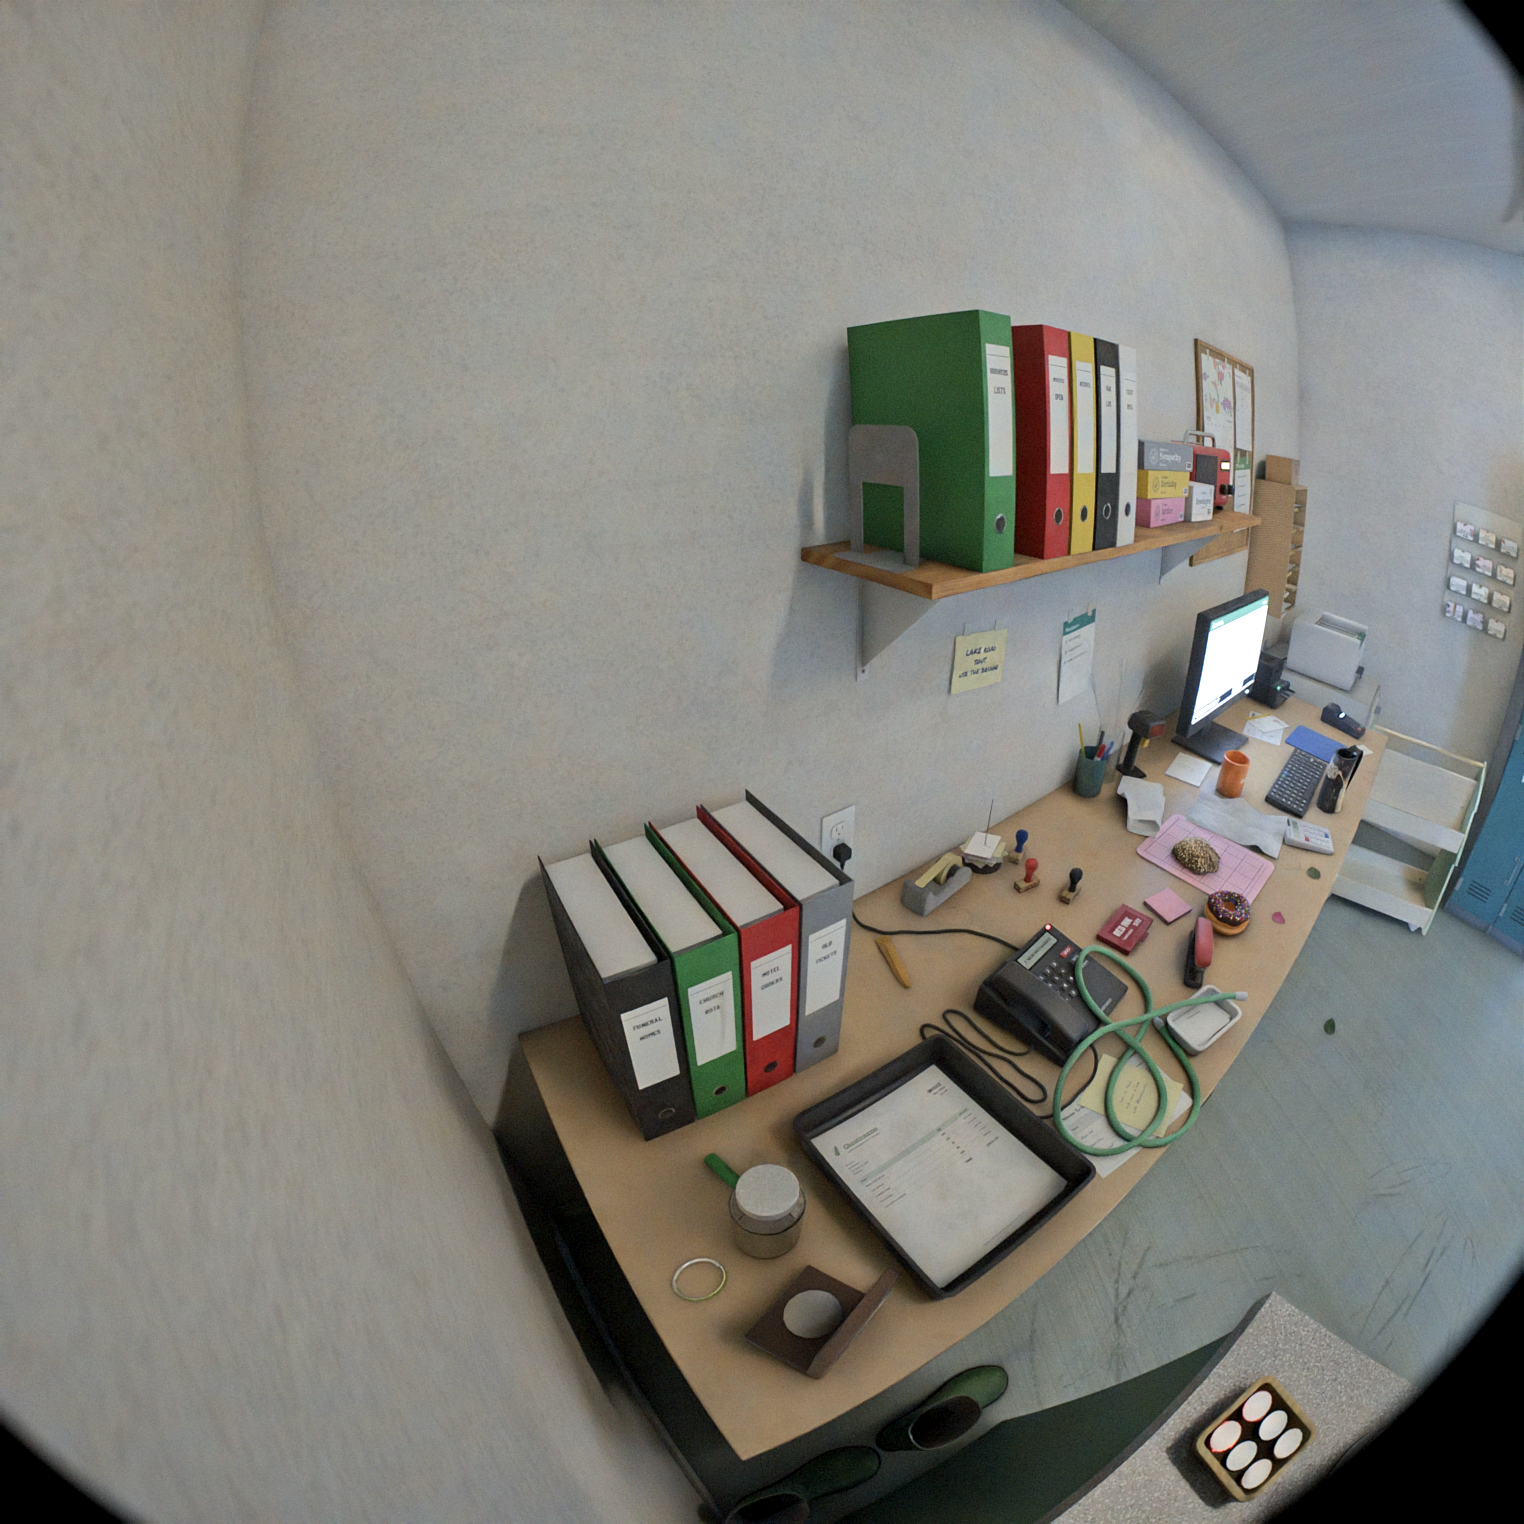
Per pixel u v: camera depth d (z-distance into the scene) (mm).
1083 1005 805
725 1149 715
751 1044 748
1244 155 1172
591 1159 706
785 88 653
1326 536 1943
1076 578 1222
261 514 570
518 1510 116
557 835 851
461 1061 893
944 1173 625
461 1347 244
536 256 618
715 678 889
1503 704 1133
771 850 816
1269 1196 767
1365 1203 552
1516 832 894
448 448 649
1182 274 1183
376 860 744
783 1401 370
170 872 214
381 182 510
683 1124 751
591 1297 954
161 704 250
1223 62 720
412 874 772
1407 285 1112
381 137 488
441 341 607
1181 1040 699
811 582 913
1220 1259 686
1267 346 1572
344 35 406
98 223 157
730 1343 450
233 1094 188
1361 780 1150
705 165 656
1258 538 1722
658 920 710
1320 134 782
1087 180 942
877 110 717
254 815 367
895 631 909
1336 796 1060
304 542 606
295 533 599
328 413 577
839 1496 449
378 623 670
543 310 643
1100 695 1412
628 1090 702
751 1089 788
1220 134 1111
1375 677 1759
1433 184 569
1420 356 1200
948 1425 502
